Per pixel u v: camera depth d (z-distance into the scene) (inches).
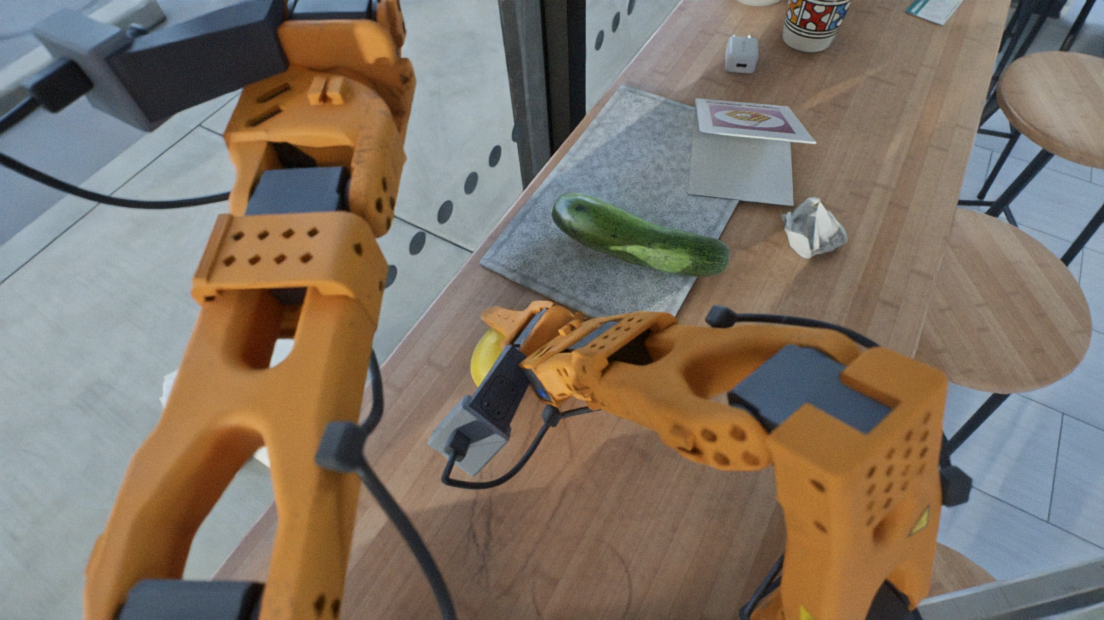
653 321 10.69
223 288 6.59
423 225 70.25
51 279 68.79
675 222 21.60
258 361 6.95
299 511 5.43
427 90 84.47
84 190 8.21
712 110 23.30
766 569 15.23
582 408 13.03
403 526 5.73
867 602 7.32
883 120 24.32
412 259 67.48
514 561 15.67
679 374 8.83
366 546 16.06
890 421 5.81
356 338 6.76
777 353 7.43
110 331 64.19
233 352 6.49
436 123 80.35
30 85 7.20
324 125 7.98
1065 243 64.10
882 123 24.22
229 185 75.89
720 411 7.00
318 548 5.31
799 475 6.03
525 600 15.13
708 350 9.02
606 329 12.07
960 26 27.73
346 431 5.60
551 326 14.69
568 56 29.21
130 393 59.78
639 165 23.31
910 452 6.11
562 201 20.10
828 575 6.60
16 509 53.56
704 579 15.18
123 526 5.42
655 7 93.28
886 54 26.76
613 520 16.12
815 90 25.57
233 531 51.63
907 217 21.41
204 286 6.55
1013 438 52.52
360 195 7.42
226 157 78.94
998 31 27.40
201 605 5.00
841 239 19.97
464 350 19.30
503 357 13.83
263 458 54.63
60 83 7.46
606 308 19.71
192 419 6.00
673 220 21.66
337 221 6.95
